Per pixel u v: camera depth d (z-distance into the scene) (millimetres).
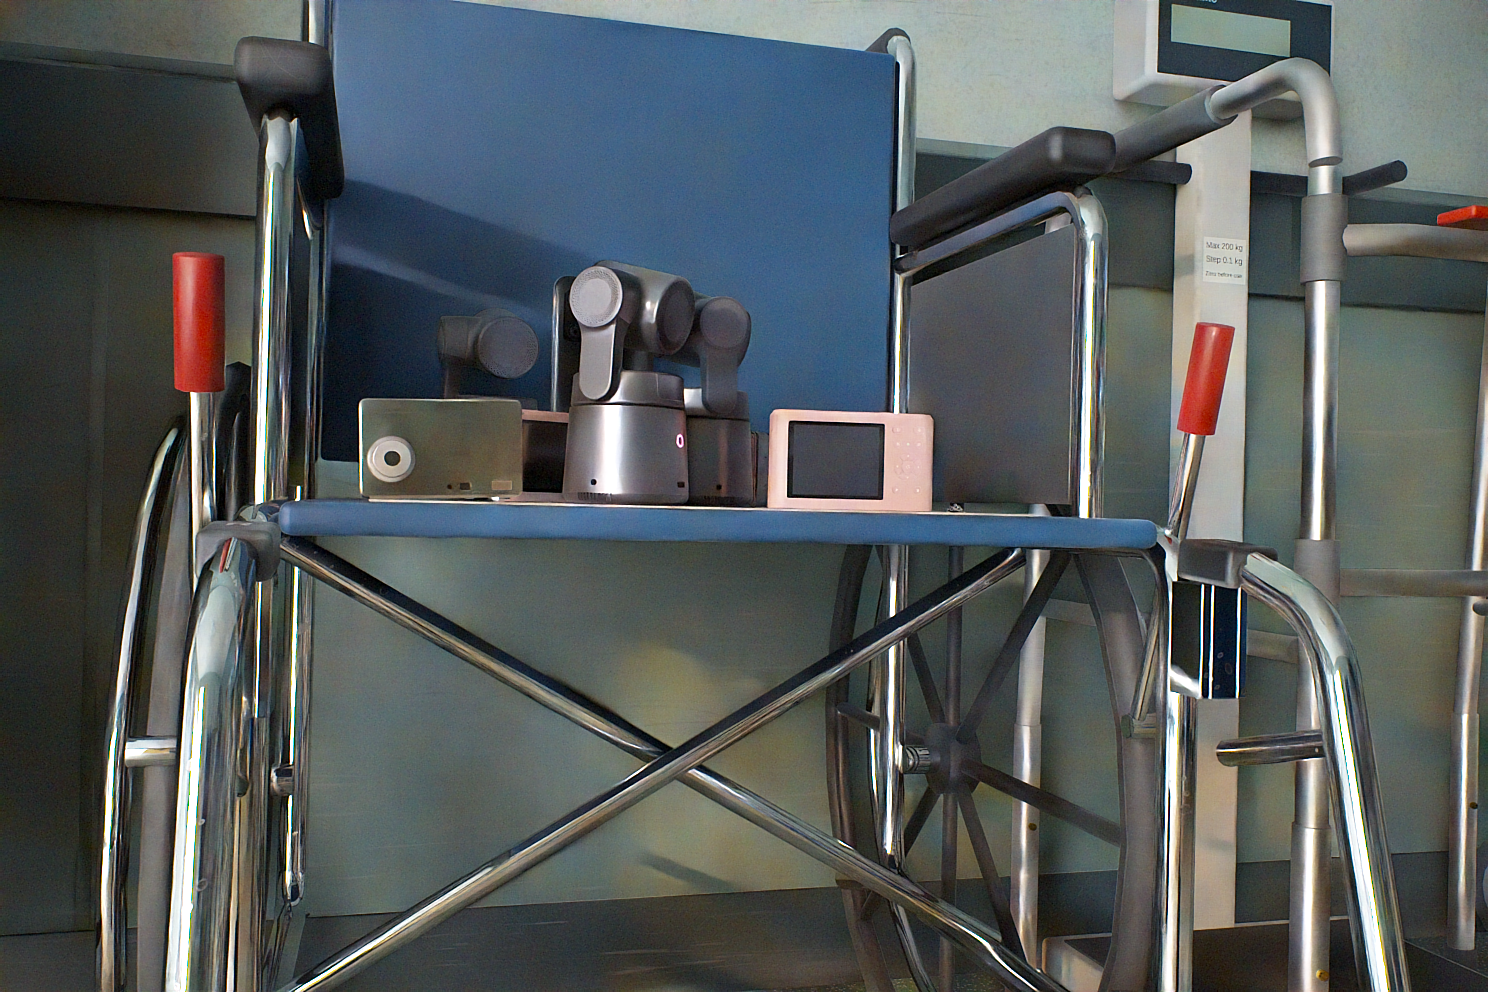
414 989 1307
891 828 1105
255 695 556
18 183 1198
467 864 1323
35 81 1202
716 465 804
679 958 1379
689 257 1066
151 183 1228
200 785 455
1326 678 595
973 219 980
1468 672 1459
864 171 1107
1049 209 862
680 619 1383
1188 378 744
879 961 1251
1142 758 823
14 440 1213
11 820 1212
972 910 1470
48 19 1222
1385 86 1624
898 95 1120
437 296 1013
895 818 1105
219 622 475
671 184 1062
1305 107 931
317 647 1285
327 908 1287
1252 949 1396
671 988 1374
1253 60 1449
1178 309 1498
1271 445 1579
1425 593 941
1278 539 1581
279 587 1275
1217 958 1366
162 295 1248
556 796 1347
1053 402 859
